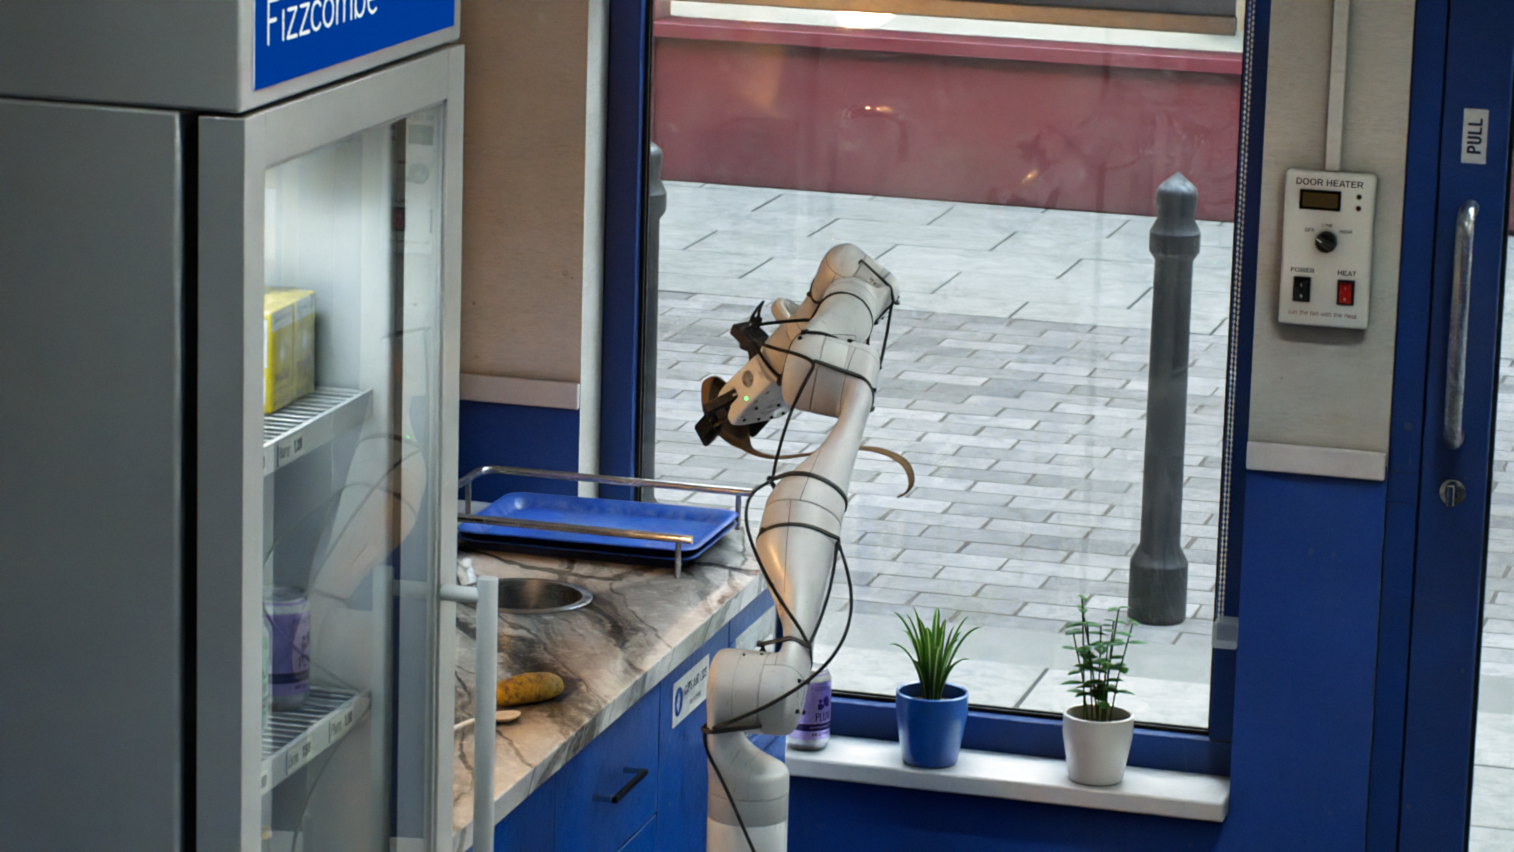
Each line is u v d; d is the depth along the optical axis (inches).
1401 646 244.52
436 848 182.32
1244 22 244.96
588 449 256.79
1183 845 249.86
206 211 156.09
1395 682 245.00
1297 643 245.86
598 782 214.79
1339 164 239.65
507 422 255.86
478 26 251.73
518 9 250.90
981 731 255.94
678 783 229.09
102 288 157.71
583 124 251.18
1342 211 239.46
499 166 253.00
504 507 248.18
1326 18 238.81
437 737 181.35
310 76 161.32
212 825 160.62
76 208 157.38
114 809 161.54
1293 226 240.33
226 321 156.69
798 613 193.99
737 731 193.72
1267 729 247.26
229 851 160.64
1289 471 243.69
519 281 254.01
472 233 254.22
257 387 158.28
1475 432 241.23
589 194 252.88
